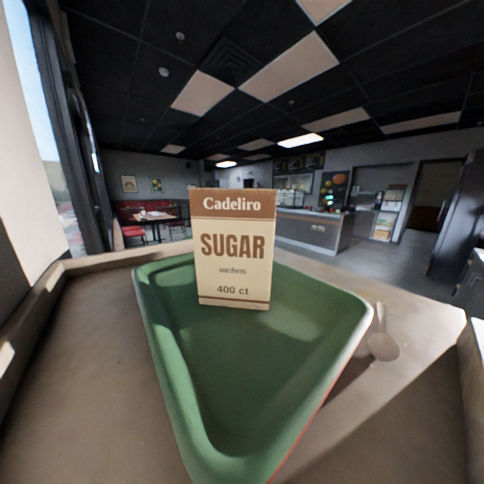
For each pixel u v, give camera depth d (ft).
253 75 6.491
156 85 7.111
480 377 0.442
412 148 12.328
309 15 4.017
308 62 5.666
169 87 7.277
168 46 5.095
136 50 5.247
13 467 0.336
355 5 3.731
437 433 0.416
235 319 0.789
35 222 1.040
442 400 0.493
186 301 0.913
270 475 0.297
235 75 6.435
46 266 1.061
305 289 1.045
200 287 0.856
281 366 0.570
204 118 10.515
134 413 0.467
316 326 0.750
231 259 0.782
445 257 7.623
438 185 18.859
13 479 0.319
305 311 0.849
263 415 0.430
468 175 6.597
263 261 0.766
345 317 0.797
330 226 11.149
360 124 10.735
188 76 6.566
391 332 0.776
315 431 0.437
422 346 0.694
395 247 13.640
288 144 15.735
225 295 0.853
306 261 1.627
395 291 1.121
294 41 4.871
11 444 0.372
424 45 4.628
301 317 0.806
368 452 0.391
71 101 4.503
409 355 0.655
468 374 0.508
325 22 4.225
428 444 0.396
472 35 4.096
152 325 0.664
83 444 0.392
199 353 0.613
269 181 24.575
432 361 0.625
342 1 3.636
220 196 0.694
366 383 0.557
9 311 0.644
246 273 0.796
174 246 1.699
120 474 0.349
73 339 0.703
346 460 0.380
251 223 0.715
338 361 0.528
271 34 4.673
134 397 0.507
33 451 0.367
